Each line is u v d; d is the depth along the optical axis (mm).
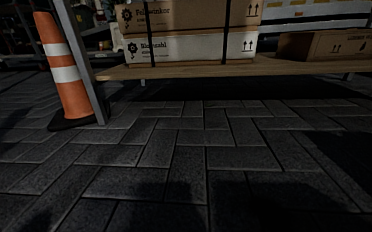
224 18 638
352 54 642
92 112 788
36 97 1151
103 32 2739
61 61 662
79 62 585
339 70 550
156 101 950
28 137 660
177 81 1337
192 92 1060
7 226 338
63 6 501
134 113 816
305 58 671
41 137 654
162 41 701
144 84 1252
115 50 1965
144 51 729
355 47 630
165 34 692
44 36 618
